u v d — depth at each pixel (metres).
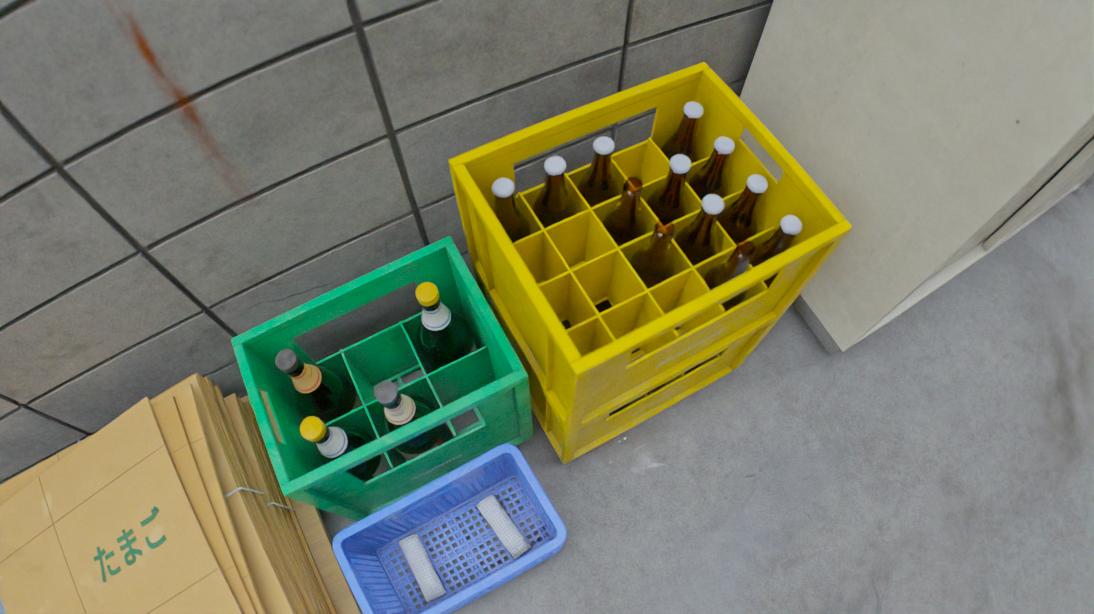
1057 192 1.199
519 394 0.958
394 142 0.885
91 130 0.580
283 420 0.951
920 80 0.770
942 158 0.799
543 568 1.158
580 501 1.216
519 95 0.916
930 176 0.836
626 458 1.254
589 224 0.992
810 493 1.219
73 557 0.822
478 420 1.287
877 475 1.232
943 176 0.812
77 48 0.497
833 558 1.159
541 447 1.264
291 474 0.852
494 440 1.178
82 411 0.977
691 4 0.915
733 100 0.899
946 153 0.788
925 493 1.211
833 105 0.958
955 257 1.258
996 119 0.684
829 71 0.927
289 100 0.707
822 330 1.336
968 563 1.141
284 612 0.835
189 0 0.530
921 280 0.948
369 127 0.818
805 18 0.915
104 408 1.009
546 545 0.955
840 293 1.173
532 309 0.840
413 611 1.111
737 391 1.317
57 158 0.580
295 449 0.938
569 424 0.927
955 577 1.129
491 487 1.215
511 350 0.917
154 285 0.837
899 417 1.288
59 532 0.837
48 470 0.876
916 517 1.189
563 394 0.924
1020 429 1.269
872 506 1.203
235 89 0.651
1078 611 1.074
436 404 1.225
